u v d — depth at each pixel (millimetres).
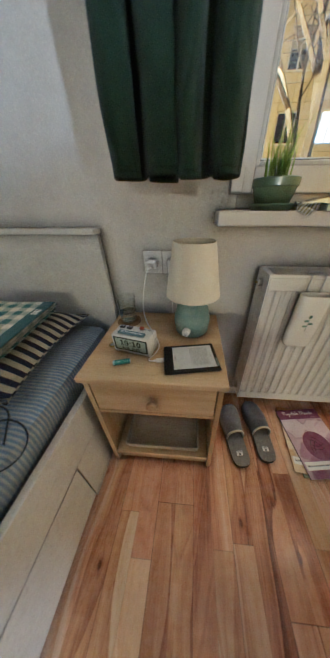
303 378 761
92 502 625
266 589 502
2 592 324
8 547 332
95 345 697
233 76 274
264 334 650
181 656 428
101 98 319
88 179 553
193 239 555
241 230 596
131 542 574
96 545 569
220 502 650
